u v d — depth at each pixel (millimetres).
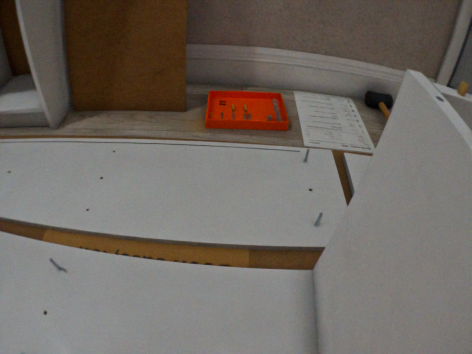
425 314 159
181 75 749
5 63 781
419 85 190
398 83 890
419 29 739
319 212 564
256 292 443
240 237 515
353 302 287
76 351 339
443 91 186
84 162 621
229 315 413
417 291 175
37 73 601
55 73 687
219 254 505
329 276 380
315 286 440
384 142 253
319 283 421
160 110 810
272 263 499
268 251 516
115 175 599
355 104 918
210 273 462
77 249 465
